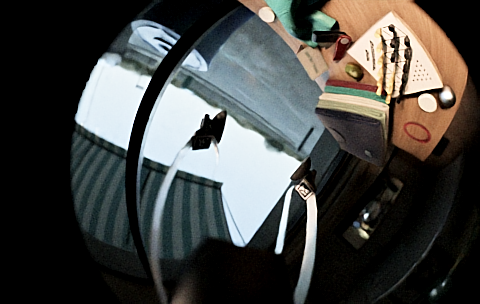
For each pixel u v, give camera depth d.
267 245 1.160
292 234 1.093
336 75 0.294
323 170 1.040
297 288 0.060
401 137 0.311
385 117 0.204
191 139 0.087
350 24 0.106
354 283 1.111
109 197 0.507
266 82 2.266
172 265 0.709
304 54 0.233
